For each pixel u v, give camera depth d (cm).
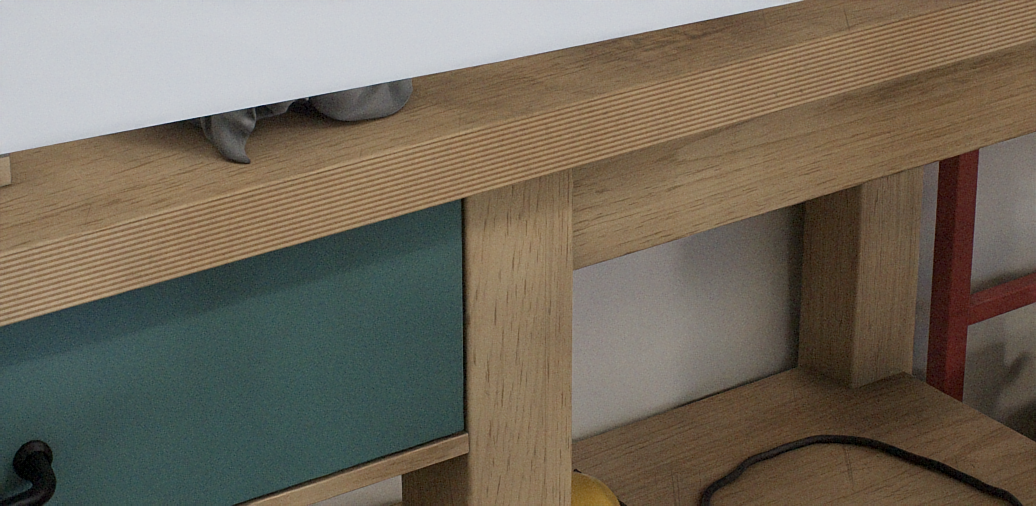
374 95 149.1
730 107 158.0
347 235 149.4
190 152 145.4
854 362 243.5
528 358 159.5
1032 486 228.9
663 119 155.4
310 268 148.7
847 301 242.0
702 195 165.3
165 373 145.5
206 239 140.6
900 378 246.2
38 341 140.4
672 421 239.2
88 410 143.5
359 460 154.8
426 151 146.7
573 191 159.5
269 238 142.8
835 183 171.3
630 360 241.1
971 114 176.3
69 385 142.3
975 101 176.1
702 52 158.4
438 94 152.7
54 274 136.1
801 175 169.4
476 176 149.2
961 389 259.0
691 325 243.9
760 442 235.8
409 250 152.1
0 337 139.1
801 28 162.0
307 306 149.4
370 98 149.0
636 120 154.3
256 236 142.3
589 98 152.2
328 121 149.2
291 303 148.7
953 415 240.0
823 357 246.4
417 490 164.9
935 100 174.0
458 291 155.0
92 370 142.9
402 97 150.3
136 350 144.0
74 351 141.9
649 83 154.3
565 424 162.7
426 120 149.3
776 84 159.5
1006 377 270.4
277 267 147.5
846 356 243.8
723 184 165.9
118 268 138.1
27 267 135.1
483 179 149.5
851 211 238.8
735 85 157.7
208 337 146.4
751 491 228.4
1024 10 169.3
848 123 170.3
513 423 160.4
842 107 169.5
